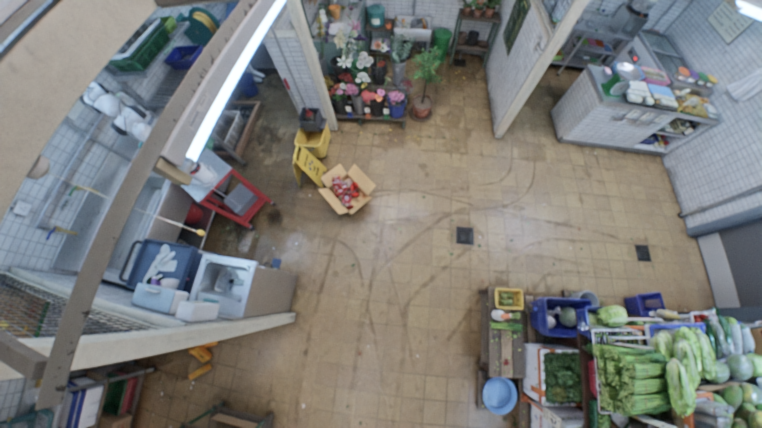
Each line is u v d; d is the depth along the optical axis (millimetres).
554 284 2264
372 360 2045
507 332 1868
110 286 1522
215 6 2675
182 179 495
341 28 2330
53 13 422
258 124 3159
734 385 928
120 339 669
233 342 2103
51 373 251
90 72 540
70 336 284
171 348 873
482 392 1880
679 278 2215
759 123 1718
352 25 2411
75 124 1488
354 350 2080
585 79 2472
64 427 1187
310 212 2630
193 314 1082
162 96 2088
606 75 2369
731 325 1173
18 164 408
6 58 353
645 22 2507
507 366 1766
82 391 1340
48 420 1089
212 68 536
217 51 547
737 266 1910
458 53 3676
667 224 2470
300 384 1966
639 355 1094
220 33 546
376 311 2215
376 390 1945
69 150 1468
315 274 2361
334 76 2896
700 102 2204
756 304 1676
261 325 1602
